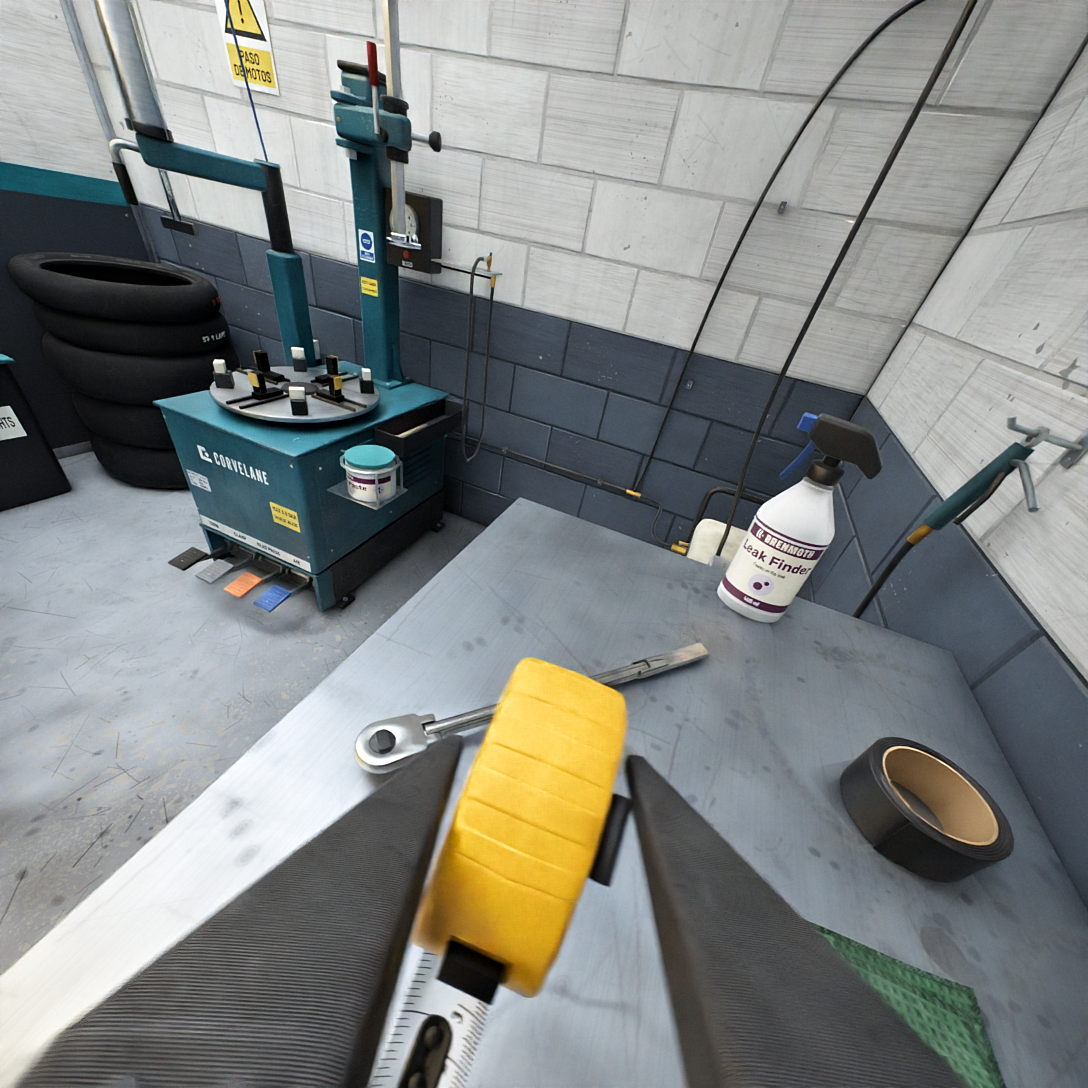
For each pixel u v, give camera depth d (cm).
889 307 131.4
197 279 196.2
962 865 35.6
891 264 127.0
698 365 157.4
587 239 150.9
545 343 173.4
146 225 216.2
